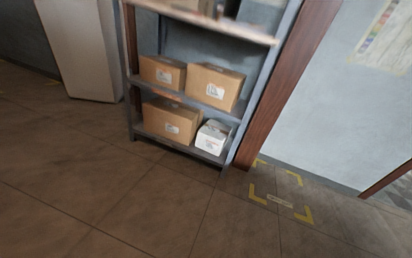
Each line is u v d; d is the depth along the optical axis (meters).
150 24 1.035
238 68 1.019
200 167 1.090
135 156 1.022
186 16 0.585
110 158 0.958
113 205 0.739
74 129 1.083
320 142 1.120
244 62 0.989
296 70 0.730
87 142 1.016
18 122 1.007
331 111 0.991
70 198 0.716
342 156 1.127
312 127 1.080
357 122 0.981
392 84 0.834
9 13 1.324
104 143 1.046
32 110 1.133
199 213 0.815
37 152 0.866
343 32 0.783
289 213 0.960
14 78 1.417
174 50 1.079
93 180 0.815
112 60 1.299
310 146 1.159
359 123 0.981
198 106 0.817
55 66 1.493
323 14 0.605
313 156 1.195
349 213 1.090
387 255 0.893
